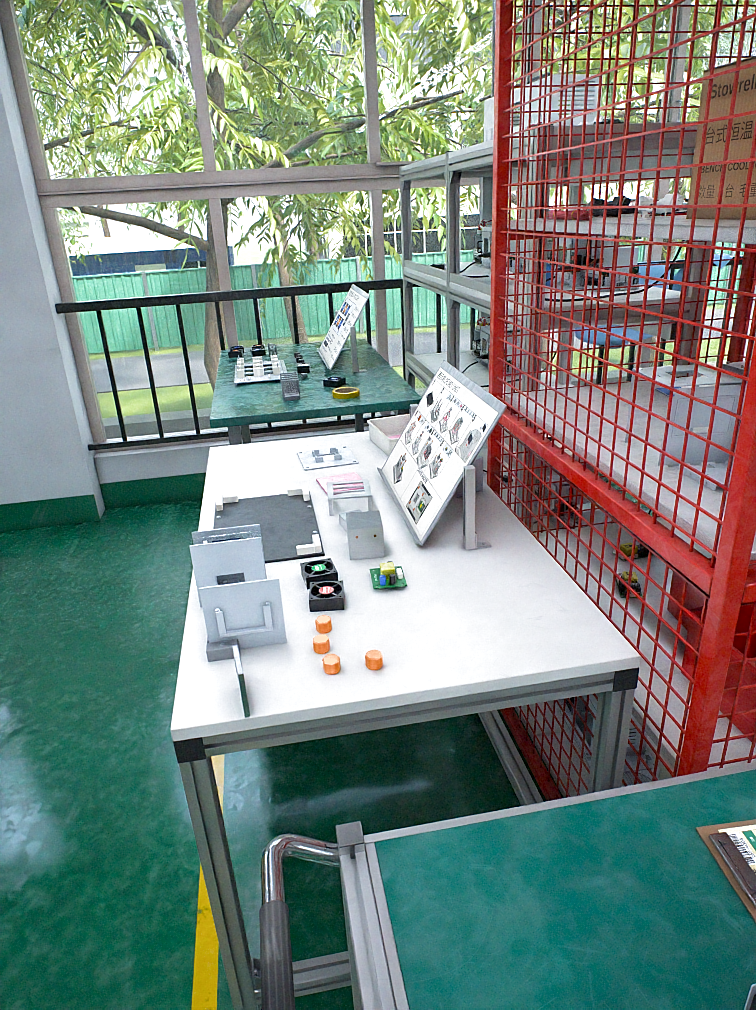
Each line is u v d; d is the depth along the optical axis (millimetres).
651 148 1649
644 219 1215
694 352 1884
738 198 1029
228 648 1060
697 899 707
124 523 3510
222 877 1059
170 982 1387
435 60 6891
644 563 1753
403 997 634
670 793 835
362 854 770
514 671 1006
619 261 1971
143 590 2867
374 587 1231
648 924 686
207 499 1674
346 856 769
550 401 1672
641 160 1012
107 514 3628
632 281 2001
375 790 1823
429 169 2566
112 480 3642
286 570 1323
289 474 1803
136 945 1462
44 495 3459
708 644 961
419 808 1761
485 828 803
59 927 1507
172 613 2689
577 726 1833
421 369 3032
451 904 717
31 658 2456
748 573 934
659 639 1453
